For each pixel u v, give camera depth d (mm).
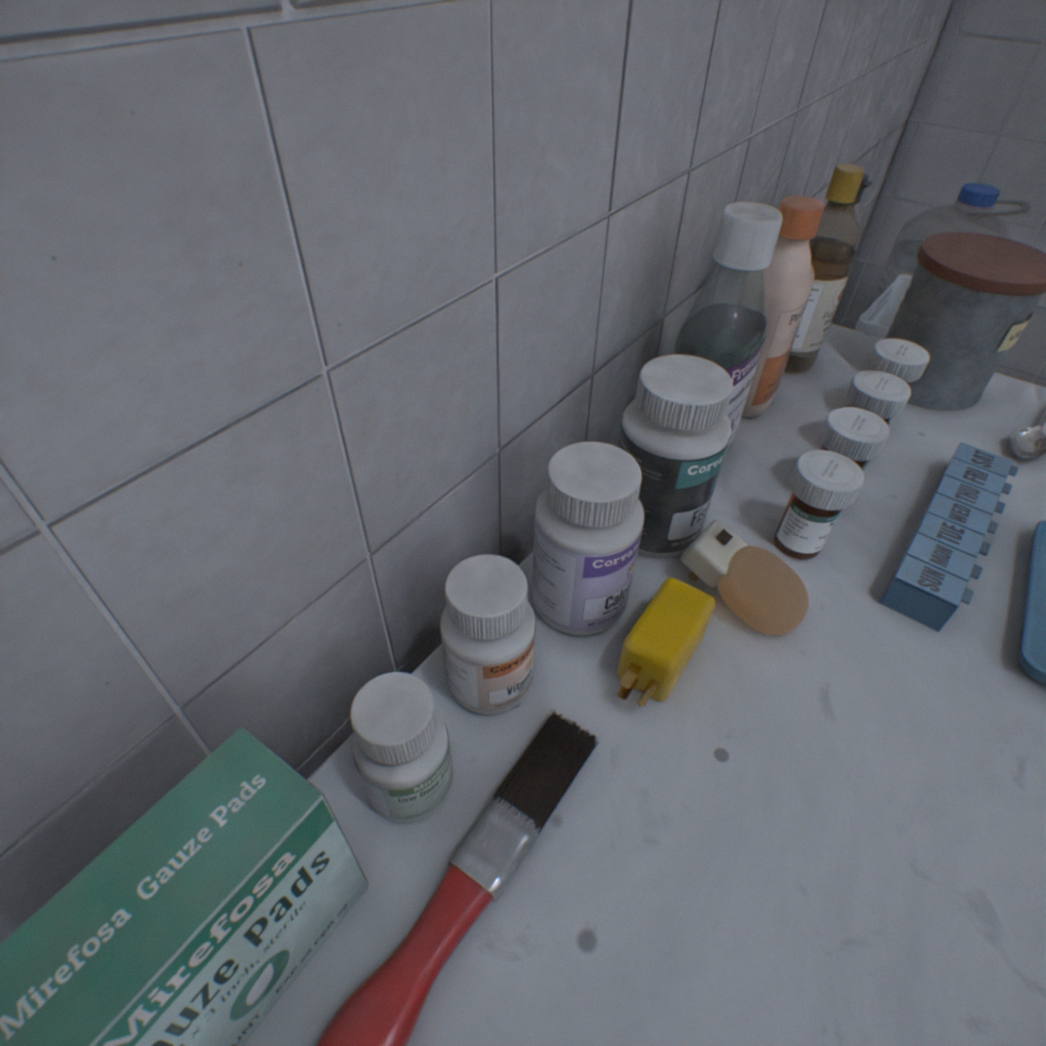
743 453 537
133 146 168
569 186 337
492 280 319
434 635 433
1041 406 596
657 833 320
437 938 275
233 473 239
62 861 252
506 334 347
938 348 555
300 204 215
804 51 528
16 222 155
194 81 173
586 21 292
